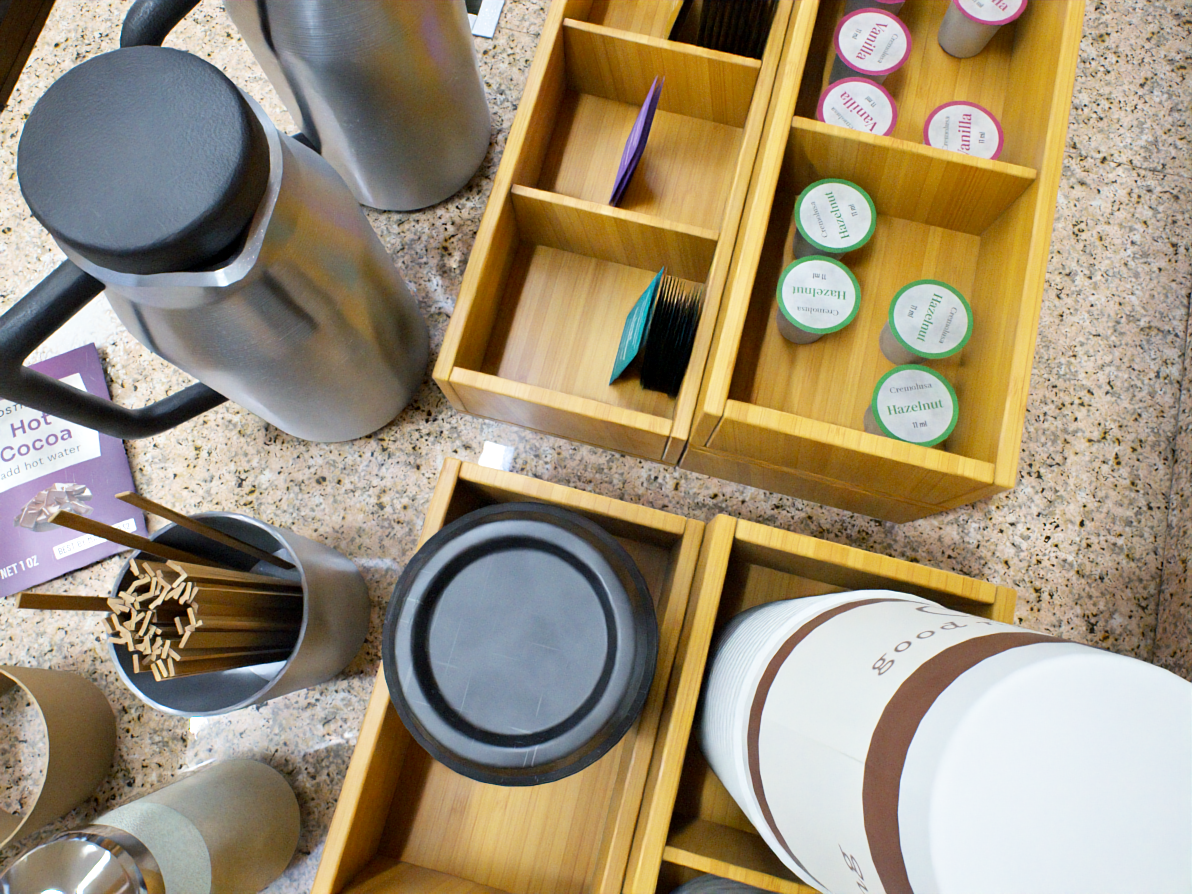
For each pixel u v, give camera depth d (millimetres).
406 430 415
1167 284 429
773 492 406
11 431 407
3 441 406
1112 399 415
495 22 467
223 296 260
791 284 337
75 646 392
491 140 452
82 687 374
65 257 438
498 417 401
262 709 385
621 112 446
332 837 302
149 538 307
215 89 239
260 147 245
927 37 397
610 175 437
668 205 433
